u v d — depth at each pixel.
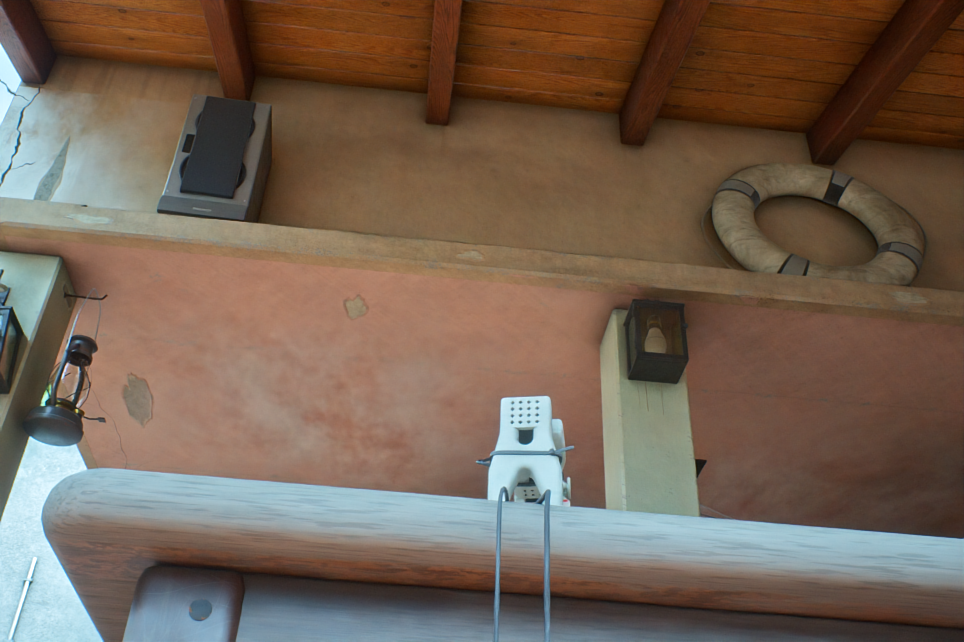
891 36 2.908
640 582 0.631
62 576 4.967
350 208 3.098
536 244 3.086
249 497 0.605
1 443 2.423
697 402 3.173
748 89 3.291
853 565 0.620
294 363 3.092
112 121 3.215
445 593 0.644
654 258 3.100
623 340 2.741
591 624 0.641
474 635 0.630
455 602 0.641
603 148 3.364
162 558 0.631
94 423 3.431
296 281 2.773
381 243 2.714
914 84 3.207
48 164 3.083
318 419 3.350
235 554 0.622
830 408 3.169
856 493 3.603
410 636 0.625
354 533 0.603
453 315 2.866
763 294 2.743
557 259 2.742
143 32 3.222
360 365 3.086
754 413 3.211
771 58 3.132
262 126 2.955
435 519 0.609
